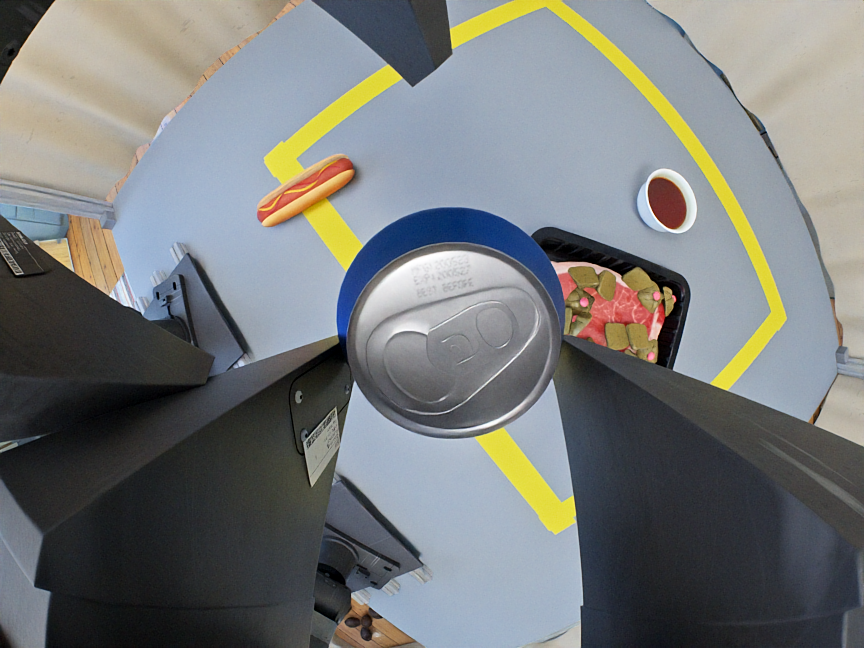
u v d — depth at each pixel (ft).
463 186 1.223
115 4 0.494
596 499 0.181
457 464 1.319
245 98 1.285
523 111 1.165
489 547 1.341
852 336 0.885
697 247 1.125
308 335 1.340
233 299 1.369
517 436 1.283
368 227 1.276
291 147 1.280
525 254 0.222
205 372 0.165
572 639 1.264
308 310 1.331
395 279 0.213
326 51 1.223
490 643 1.409
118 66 0.796
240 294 1.362
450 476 1.327
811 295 1.024
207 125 1.319
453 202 1.233
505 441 1.289
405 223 0.233
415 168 1.236
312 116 1.259
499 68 1.154
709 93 1.018
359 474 1.372
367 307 0.221
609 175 1.151
